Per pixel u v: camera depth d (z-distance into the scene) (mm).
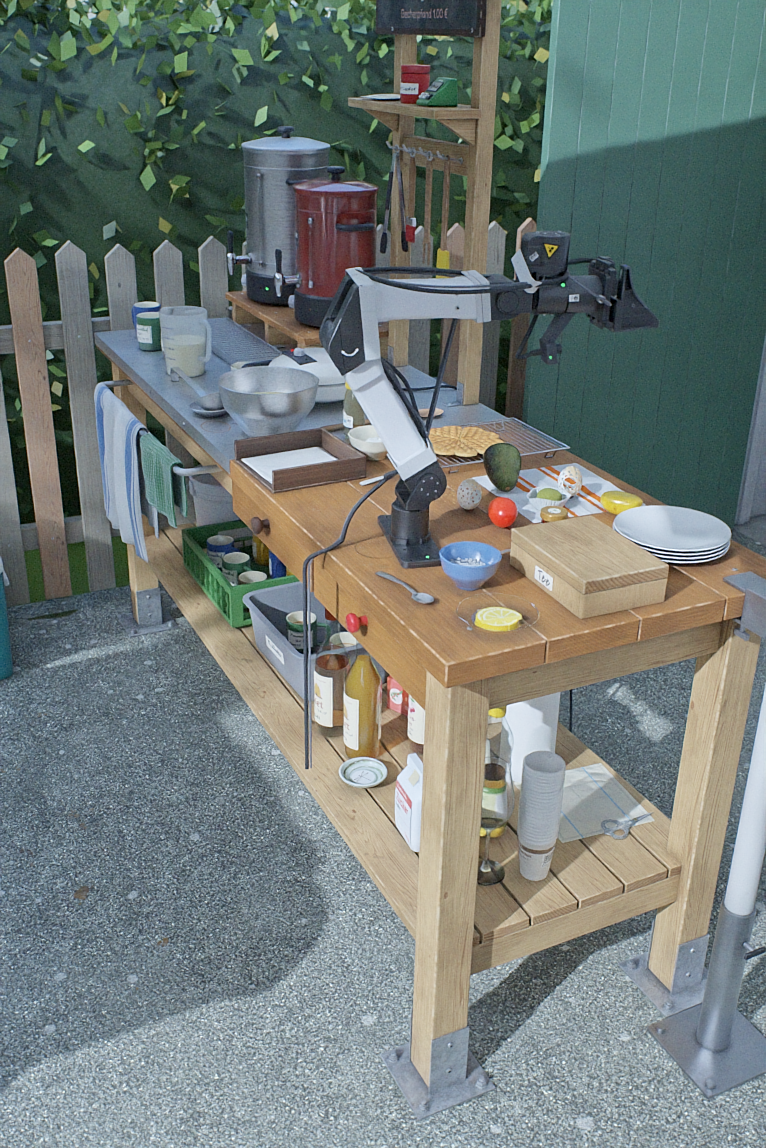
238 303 3178
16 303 3133
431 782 1731
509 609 1660
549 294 1747
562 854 2088
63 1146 1866
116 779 2774
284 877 2466
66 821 2625
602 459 3907
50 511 3410
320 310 2843
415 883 2010
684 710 3105
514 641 1607
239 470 2211
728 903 1931
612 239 3576
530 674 1711
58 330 3231
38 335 3192
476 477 2191
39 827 2603
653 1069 2026
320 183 2756
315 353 2607
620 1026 2113
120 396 3150
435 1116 1930
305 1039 2072
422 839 1800
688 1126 1922
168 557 3220
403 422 1790
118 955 2250
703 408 3965
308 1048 2054
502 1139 1893
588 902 1991
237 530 3259
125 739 2929
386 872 2035
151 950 2264
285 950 2271
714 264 3741
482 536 1938
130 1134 1888
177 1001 2147
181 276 3304
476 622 1656
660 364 3829
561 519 1900
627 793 2258
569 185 3451
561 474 2078
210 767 2826
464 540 1921
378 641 1827
